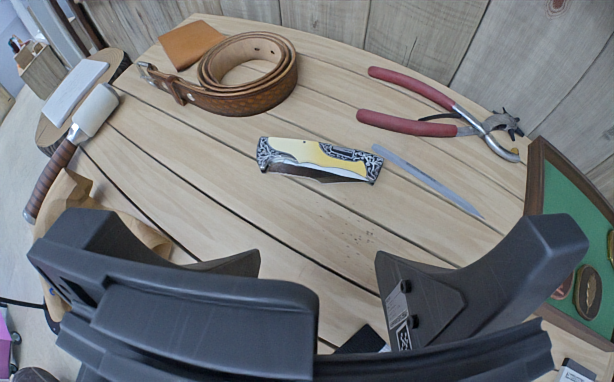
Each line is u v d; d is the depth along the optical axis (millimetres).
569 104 181
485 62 234
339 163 225
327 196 229
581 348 129
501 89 247
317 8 307
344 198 226
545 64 173
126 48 719
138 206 230
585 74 135
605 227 181
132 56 757
